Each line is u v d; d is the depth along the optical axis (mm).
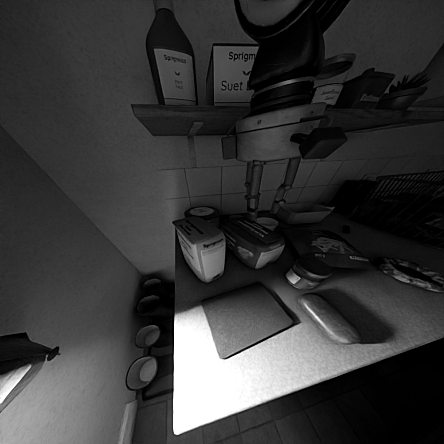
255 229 349
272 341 205
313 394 580
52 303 349
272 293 277
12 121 320
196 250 212
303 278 249
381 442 479
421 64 402
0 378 138
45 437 284
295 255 379
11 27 242
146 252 767
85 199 486
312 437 492
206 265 242
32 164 373
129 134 381
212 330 215
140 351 706
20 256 306
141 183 485
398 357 674
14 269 291
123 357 569
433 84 403
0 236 281
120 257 707
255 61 117
